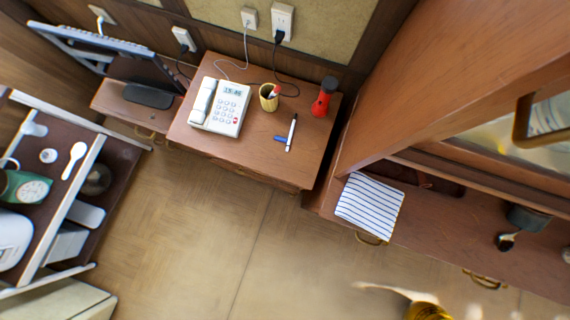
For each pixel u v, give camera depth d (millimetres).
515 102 204
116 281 1479
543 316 1428
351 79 765
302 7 567
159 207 1572
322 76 814
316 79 845
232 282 1475
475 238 663
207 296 1459
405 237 665
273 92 722
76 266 1390
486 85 178
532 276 642
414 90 313
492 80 174
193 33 830
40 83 1242
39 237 1077
